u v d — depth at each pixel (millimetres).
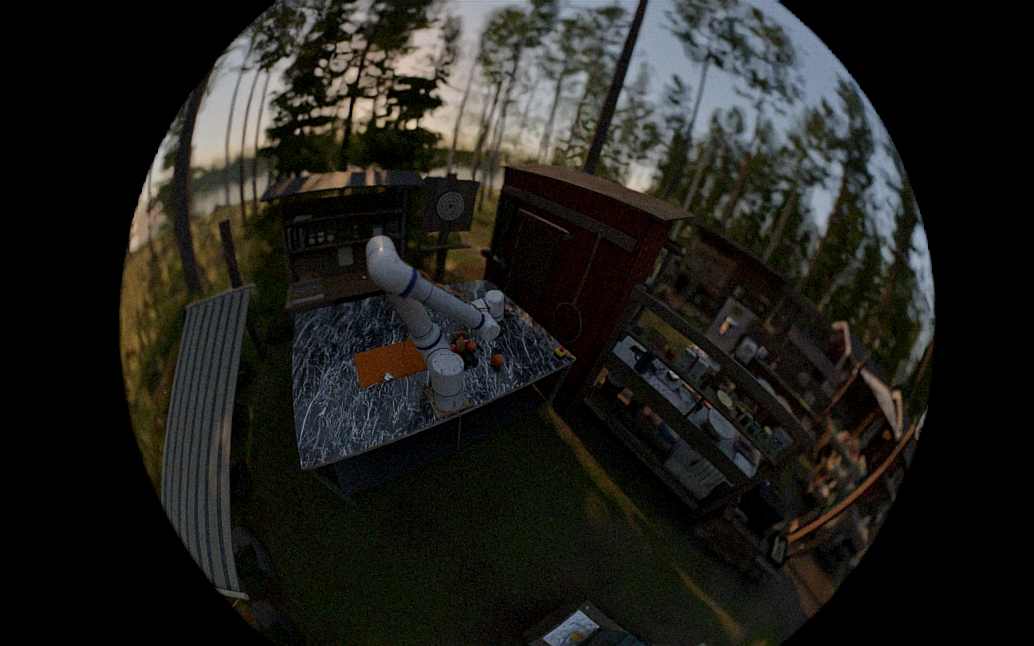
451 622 712
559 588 1067
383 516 1216
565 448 2118
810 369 3871
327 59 1605
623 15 6388
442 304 924
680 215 1599
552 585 1085
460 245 2691
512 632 727
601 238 1720
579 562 1253
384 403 1142
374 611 590
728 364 1232
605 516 1610
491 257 2814
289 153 2101
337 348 1307
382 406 1124
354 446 896
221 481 302
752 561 922
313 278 1765
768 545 917
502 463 1863
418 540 1162
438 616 730
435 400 1183
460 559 1140
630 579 1124
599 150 3371
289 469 1119
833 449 2092
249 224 2161
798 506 1430
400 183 1615
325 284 1739
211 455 343
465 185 2289
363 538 1019
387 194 1924
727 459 1277
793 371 1996
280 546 597
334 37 1216
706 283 6543
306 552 700
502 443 2019
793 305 4225
